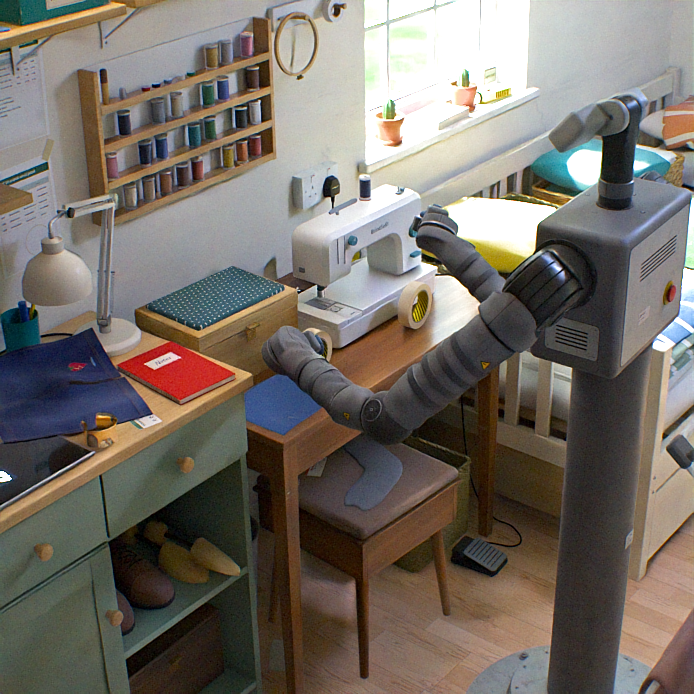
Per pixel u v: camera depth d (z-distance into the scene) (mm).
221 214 3230
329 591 3467
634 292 2306
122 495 2468
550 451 3509
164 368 2660
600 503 2583
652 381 3201
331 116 3463
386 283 3235
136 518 2519
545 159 4201
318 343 2729
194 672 2978
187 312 2882
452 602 3419
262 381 2960
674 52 4999
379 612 3387
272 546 3646
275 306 2965
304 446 2835
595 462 2543
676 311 2529
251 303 2928
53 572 2375
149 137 2949
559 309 2197
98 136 2765
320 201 3476
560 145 2274
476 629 3321
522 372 3515
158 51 2893
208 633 2982
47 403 2557
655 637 3277
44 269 2479
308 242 3013
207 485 2871
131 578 2759
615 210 2343
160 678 2876
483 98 4063
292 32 3241
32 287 2486
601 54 4569
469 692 3048
